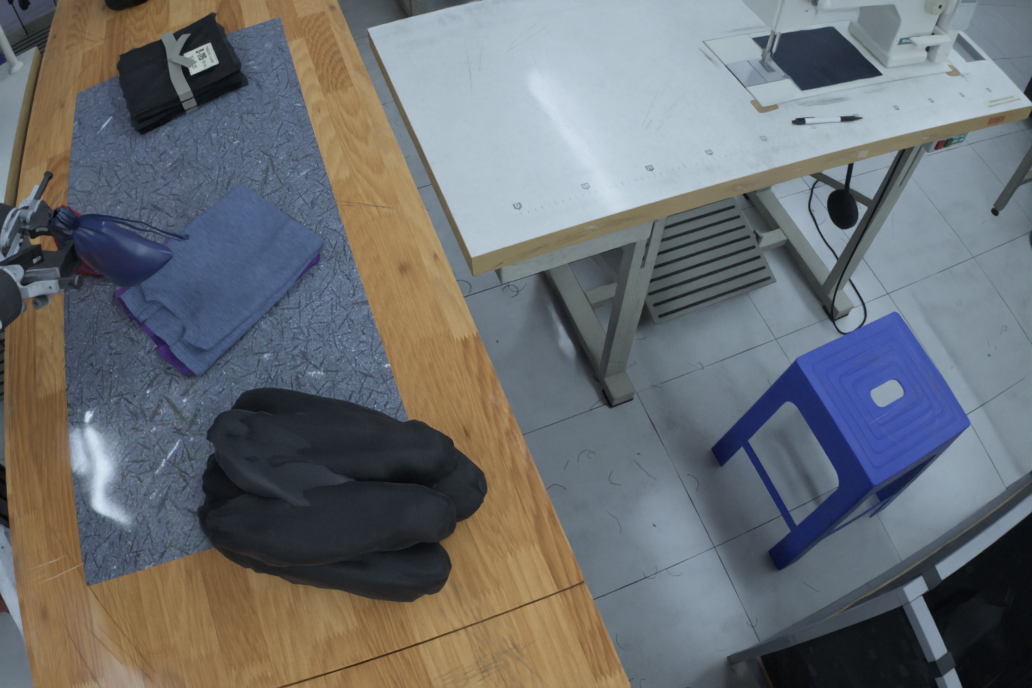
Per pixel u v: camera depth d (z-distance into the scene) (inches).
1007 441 59.97
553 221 35.91
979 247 72.23
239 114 40.97
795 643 39.03
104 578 26.95
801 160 38.06
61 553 27.48
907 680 28.90
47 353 32.77
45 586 26.66
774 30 37.65
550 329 67.64
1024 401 62.05
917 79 42.53
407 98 41.02
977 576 49.14
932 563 41.32
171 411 30.95
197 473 29.43
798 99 40.90
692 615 53.99
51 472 29.45
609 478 60.12
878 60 43.30
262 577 27.20
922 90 41.91
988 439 60.23
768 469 59.99
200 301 33.32
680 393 63.95
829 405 43.64
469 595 26.82
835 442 43.62
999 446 59.77
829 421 43.67
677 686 51.17
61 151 40.67
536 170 37.72
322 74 42.60
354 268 34.67
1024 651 45.02
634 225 37.63
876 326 46.57
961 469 58.89
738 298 68.98
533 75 41.83
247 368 32.00
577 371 65.33
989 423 61.08
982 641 41.77
